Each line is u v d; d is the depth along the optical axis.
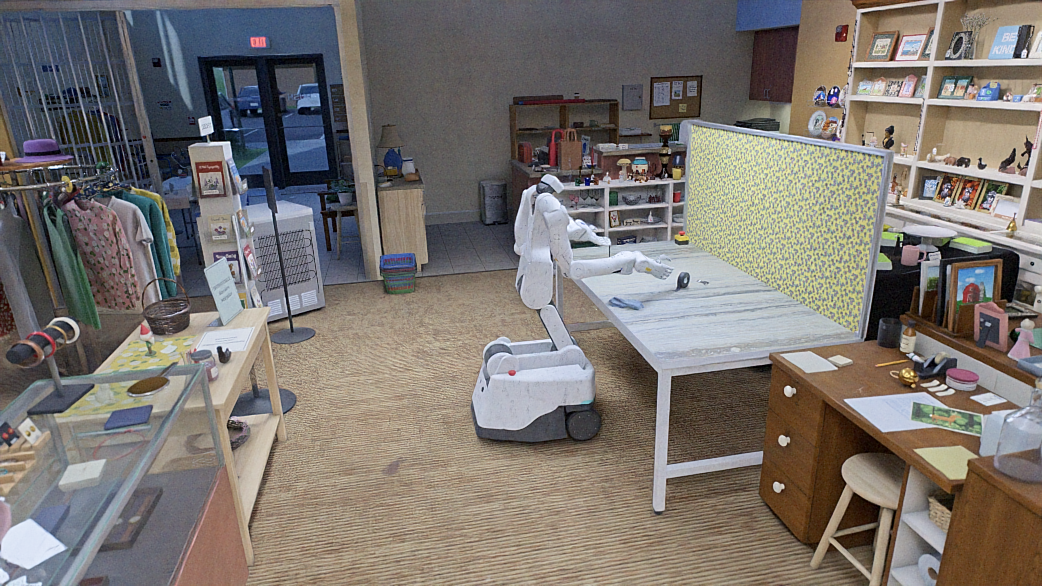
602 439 3.392
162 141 10.589
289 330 4.919
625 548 2.622
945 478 1.784
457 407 3.763
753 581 2.435
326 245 7.152
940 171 4.922
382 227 6.125
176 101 10.449
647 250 4.092
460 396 3.889
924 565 2.017
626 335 2.960
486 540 2.693
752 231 3.487
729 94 8.505
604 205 5.997
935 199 4.849
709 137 3.854
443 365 4.306
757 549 2.594
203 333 2.974
